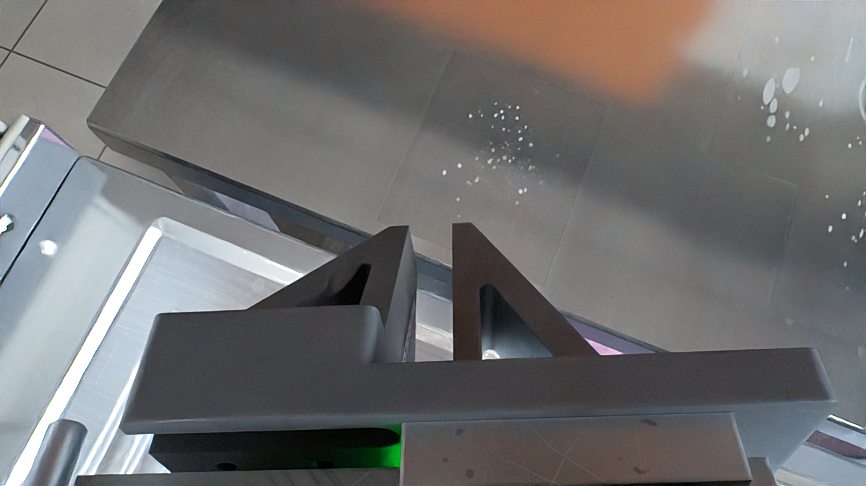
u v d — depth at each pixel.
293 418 0.078
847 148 0.433
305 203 0.402
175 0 0.440
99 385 0.356
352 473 0.081
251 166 0.407
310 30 0.438
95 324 0.360
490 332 0.133
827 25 0.461
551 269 0.397
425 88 0.430
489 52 0.440
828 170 0.427
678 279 0.400
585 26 0.450
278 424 0.079
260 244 0.377
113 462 0.345
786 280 0.403
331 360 0.082
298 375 0.081
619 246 0.404
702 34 0.453
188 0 0.440
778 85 0.444
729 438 0.074
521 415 0.077
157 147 0.408
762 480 0.076
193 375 0.082
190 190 0.524
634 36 0.450
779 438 0.083
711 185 0.420
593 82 0.438
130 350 0.363
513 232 0.403
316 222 0.412
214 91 0.421
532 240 0.402
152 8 1.433
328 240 1.090
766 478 0.076
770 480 0.076
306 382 0.080
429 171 0.412
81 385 0.356
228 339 0.085
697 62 0.446
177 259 0.379
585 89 0.436
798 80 0.446
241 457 0.088
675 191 0.417
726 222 0.413
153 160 0.425
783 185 0.422
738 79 0.444
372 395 0.078
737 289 0.400
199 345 0.085
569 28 0.449
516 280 0.119
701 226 0.411
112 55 1.394
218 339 0.085
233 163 0.407
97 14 1.422
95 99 1.361
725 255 0.406
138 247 0.374
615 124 0.429
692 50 0.449
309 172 0.408
